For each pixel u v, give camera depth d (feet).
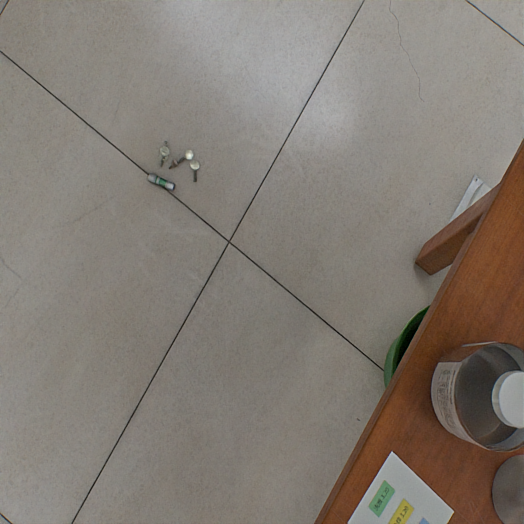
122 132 5.012
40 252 4.950
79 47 5.062
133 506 4.811
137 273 4.934
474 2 5.069
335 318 4.902
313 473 4.821
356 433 4.840
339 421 4.847
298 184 4.976
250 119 5.014
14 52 5.063
